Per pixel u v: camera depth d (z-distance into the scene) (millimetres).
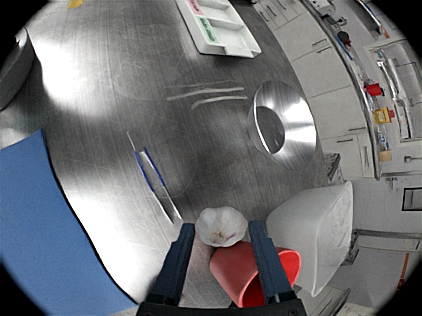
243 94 281
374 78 1113
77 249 138
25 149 118
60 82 144
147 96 202
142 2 196
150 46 205
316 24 946
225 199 245
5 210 93
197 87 238
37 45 113
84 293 126
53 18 115
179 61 227
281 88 268
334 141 1333
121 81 186
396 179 1232
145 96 201
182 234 145
